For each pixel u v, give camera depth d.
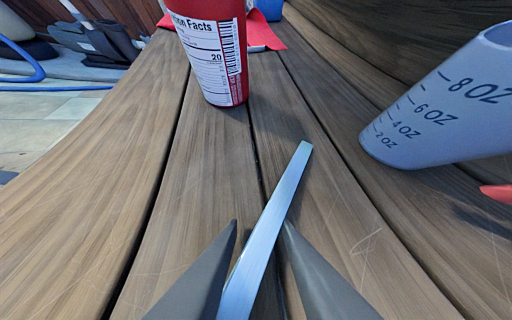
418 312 0.088
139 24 1.965
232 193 0.120
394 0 0.250
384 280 0.093
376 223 0.111
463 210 0.122
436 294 0.093
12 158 1.104
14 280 0.093
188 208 0.112
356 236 0.105
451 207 0.123
